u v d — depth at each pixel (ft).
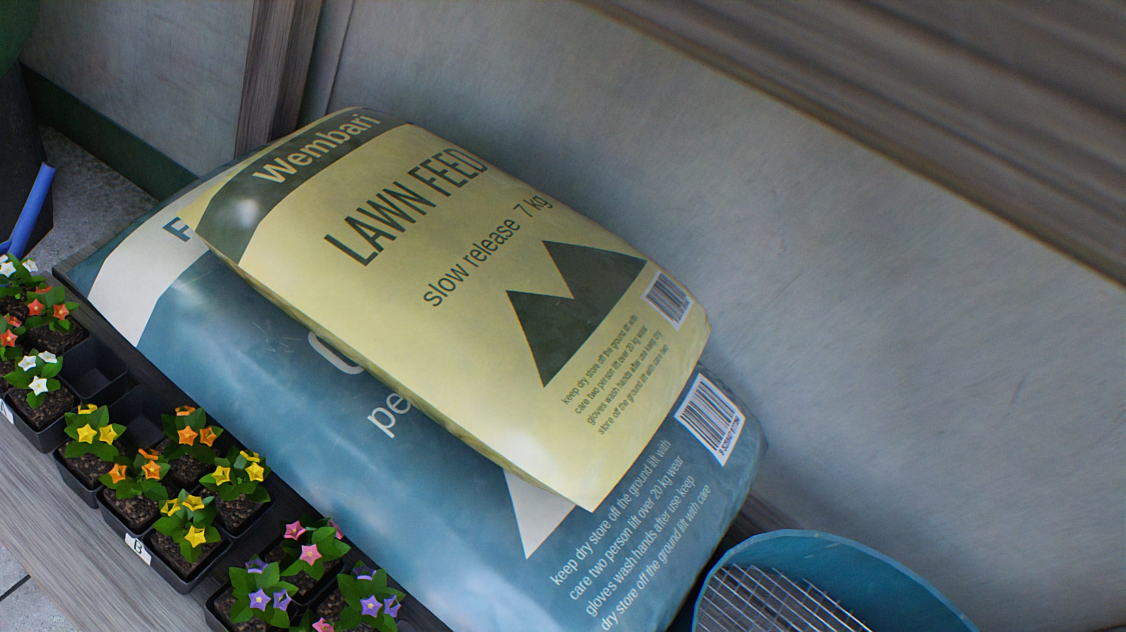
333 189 1.613
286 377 1.715
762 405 1.944
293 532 1.584
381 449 1.611
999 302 1.361
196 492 1.821
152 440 2.051
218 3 2.636
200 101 3.087
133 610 1.801
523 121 2.016
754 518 1.942
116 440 1.857
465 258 1.496
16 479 1.996
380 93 2.349
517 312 1.417
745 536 1.911
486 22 1.911
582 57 1.770
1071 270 1.235
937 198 1.350
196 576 1.836
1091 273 1.212
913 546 1.803
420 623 1.784
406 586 1.606
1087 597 1.512
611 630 1.412
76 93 3.803
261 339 1.757
